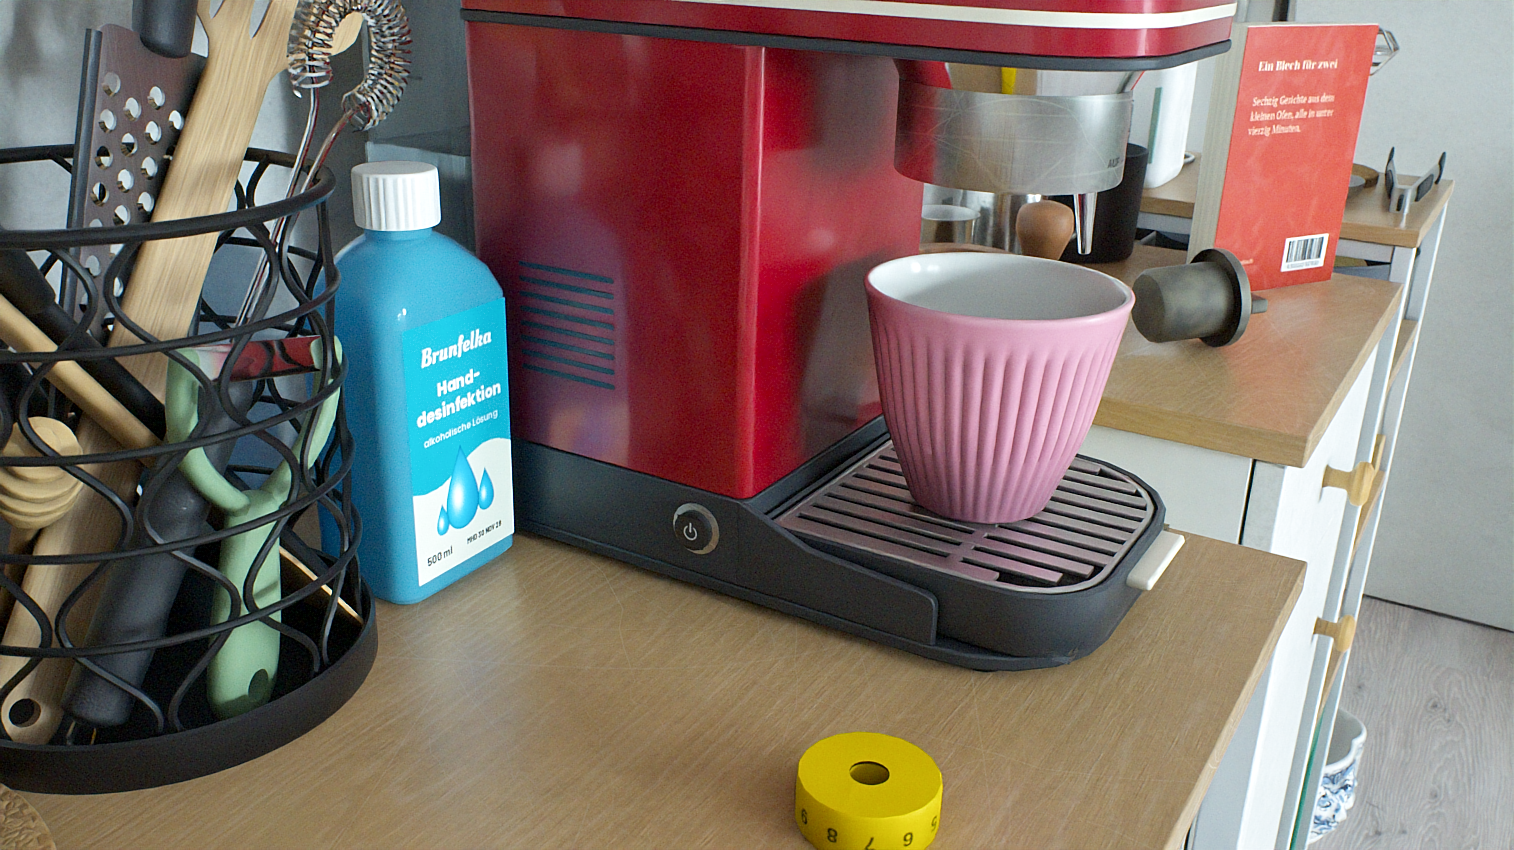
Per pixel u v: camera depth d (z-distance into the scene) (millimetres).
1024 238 970
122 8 505
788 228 480
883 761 396
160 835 380
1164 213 1214
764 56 441
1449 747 1988
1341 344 936
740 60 441
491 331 509
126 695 399
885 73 520
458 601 513
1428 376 2259
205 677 450
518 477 553
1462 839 1786
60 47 488
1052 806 405
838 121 495
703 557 513
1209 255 921
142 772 396
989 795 409
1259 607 528
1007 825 396
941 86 444
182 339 364
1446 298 2209
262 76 461
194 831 382
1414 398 2281
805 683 465
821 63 475
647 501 519
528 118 495
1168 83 1203
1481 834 1797
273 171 580
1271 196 1035
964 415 474
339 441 470
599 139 481
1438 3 2091
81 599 416
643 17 455
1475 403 2234
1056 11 385
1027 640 458
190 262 441
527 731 433
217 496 399
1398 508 2348
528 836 385
